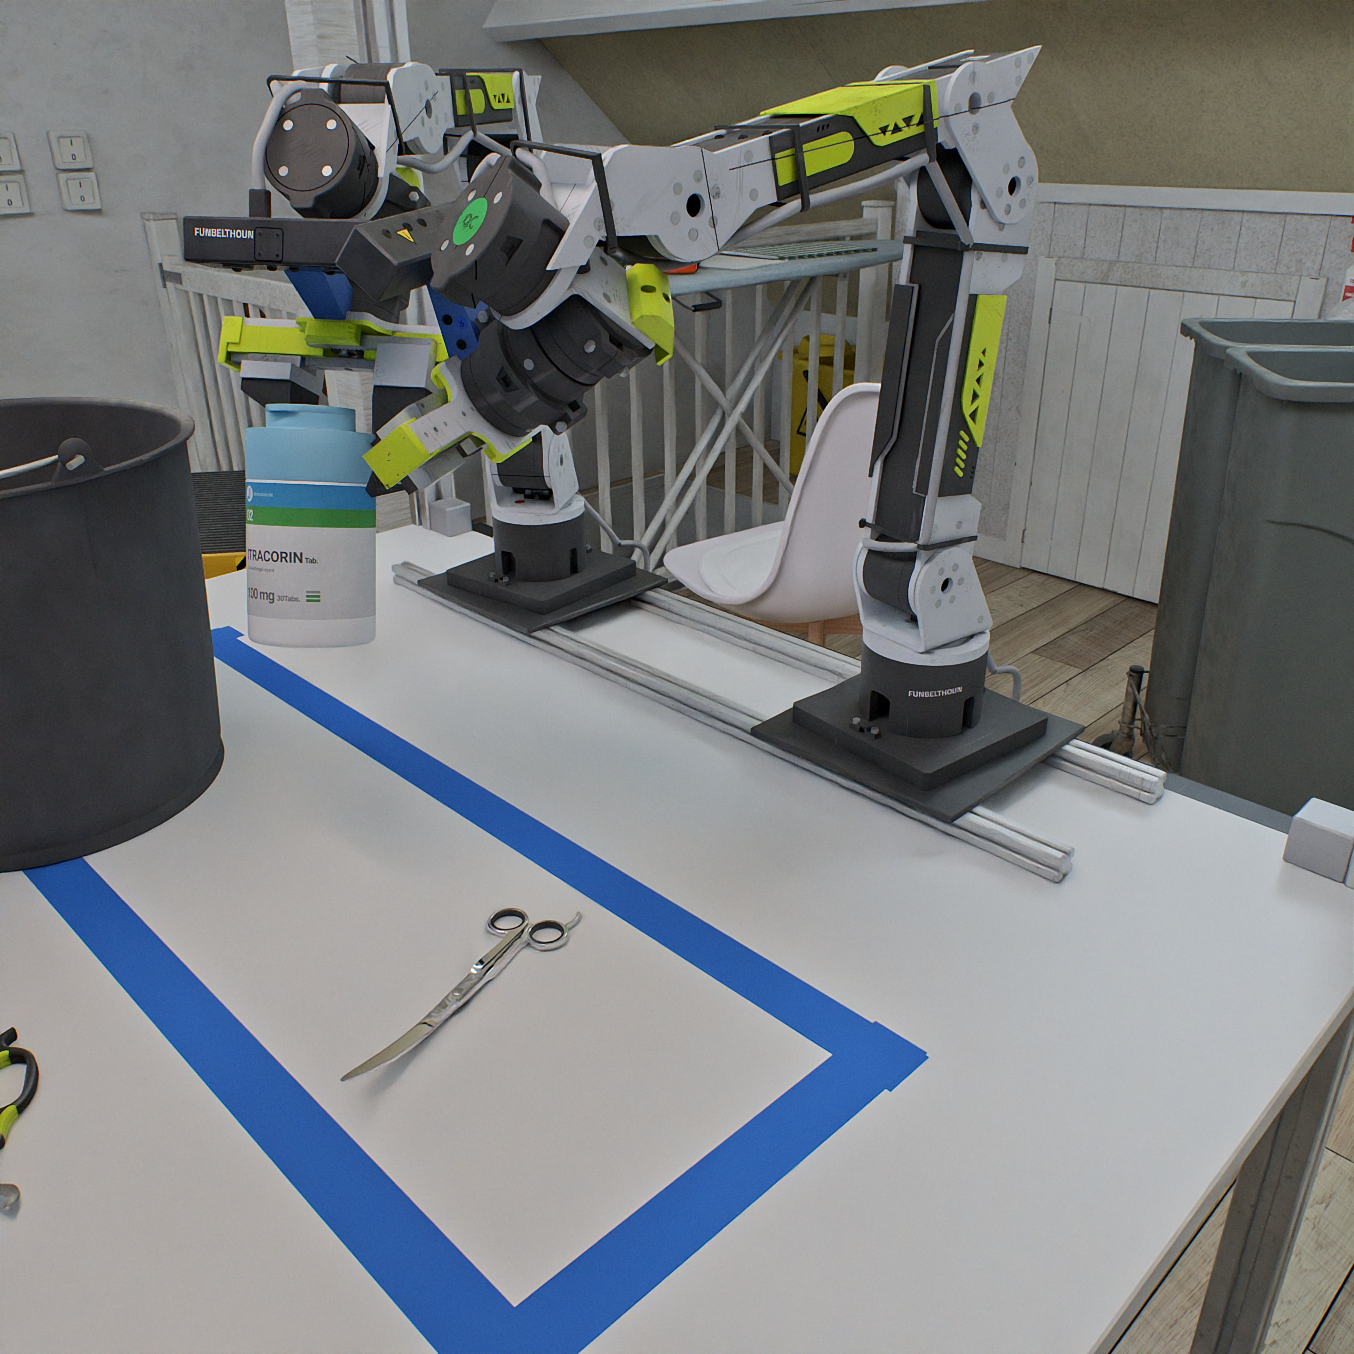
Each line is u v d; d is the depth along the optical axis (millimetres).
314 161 701
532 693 1043
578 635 1107
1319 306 2627
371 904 765
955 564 828
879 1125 593
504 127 3510
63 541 728
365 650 1131
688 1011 670
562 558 1175
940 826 834
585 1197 556
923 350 785
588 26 3100
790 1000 678
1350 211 2528
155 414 894
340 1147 584
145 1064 637
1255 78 2345
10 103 2629
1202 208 2741
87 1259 528
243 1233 540
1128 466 3064
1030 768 872
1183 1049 639
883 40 2768
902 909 754
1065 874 784
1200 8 2245
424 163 794
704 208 608
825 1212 547
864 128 649
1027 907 755
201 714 875
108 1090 620
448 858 811
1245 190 2663
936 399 777
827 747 894
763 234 2991
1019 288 3146
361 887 782
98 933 740
